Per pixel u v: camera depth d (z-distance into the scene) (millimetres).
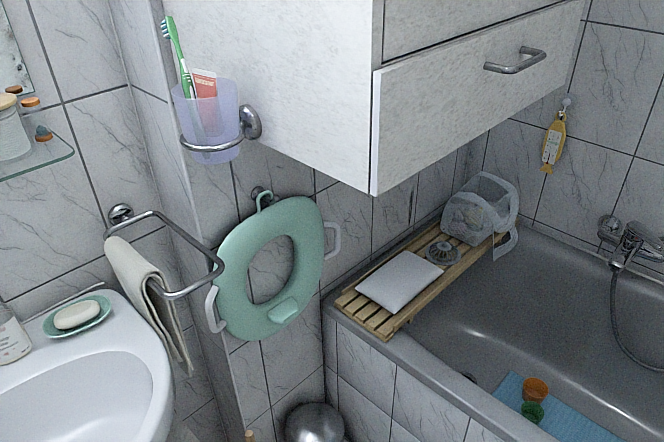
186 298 1117
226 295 950
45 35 700
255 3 526
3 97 637
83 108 783
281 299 1118
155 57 710
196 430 1347
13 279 809
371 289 1220
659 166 1183
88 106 787
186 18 640
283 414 1385
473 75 570
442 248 1363
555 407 1454
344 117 504
